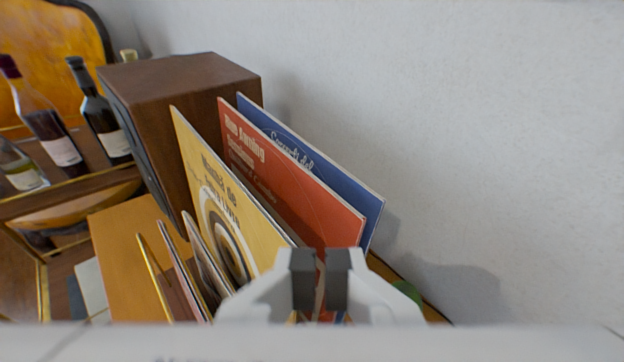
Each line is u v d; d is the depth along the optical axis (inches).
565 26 9.58
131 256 21.87
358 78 17.94
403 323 2.62
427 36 13.43
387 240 22.09
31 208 24.97
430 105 14.69
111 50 46.82
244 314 2.71
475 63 12.23
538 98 10.94
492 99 12.25
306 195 11.69
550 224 12.34
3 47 45.47
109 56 47.22
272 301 3.22
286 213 13.92
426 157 16.15
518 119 11.76
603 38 9.00
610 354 1.98
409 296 17.72
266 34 24.40
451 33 12.53
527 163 12.13
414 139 16.33
